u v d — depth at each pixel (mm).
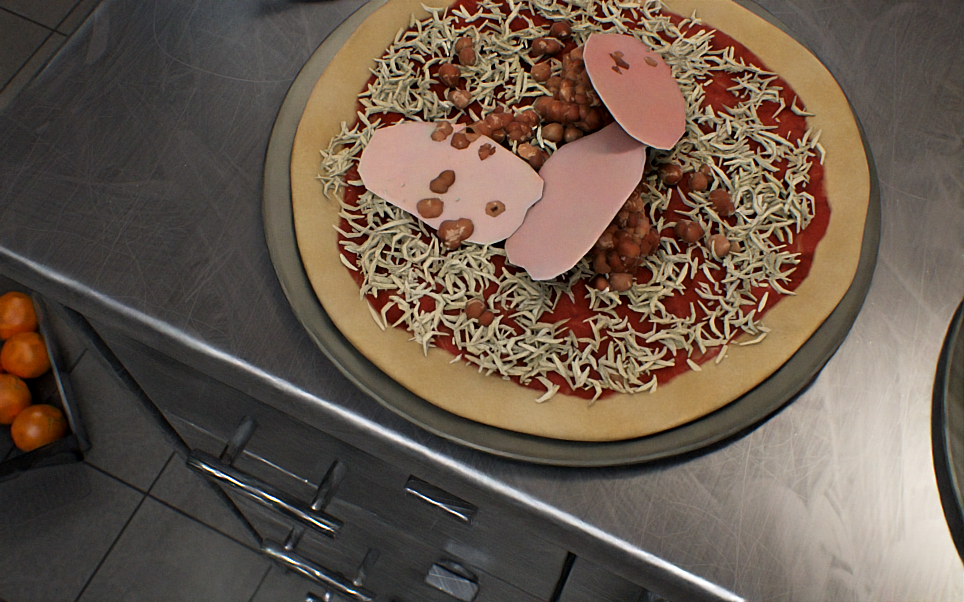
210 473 627
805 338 455
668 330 459
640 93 495
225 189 503
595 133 491
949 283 483
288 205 490
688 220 484
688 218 486
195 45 543
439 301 464
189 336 469
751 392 450
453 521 627
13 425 1353
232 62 538
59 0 1752
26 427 1342
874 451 446
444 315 458
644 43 526
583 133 501
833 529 431
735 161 496
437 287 469
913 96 531
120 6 554
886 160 513
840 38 547
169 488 1378
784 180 496
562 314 463
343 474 630
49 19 1734
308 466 690
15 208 498
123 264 485
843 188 490
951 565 425
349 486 683
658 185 494
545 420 437
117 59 538
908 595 419
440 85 520
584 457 434
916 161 513
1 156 511
